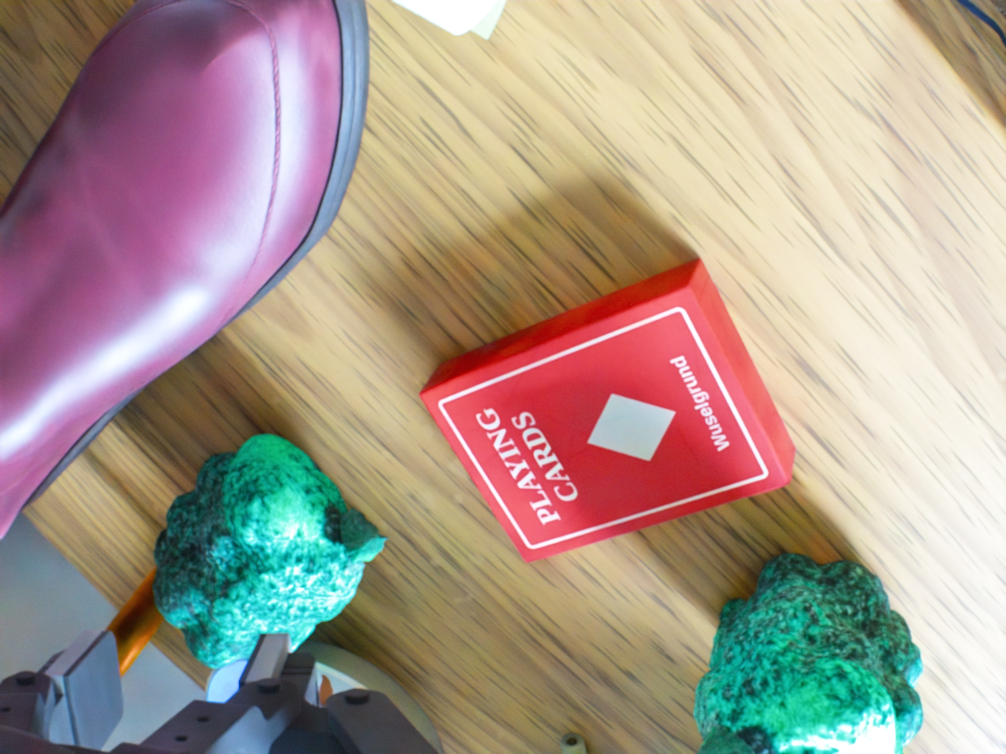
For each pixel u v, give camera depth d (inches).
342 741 7.16
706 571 14.11
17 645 16.33
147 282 10.86
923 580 13.54
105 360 10.94
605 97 11.20
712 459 12.30
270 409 14.20
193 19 9.65
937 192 11.03
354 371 13.60
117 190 10.42
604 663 15.32
